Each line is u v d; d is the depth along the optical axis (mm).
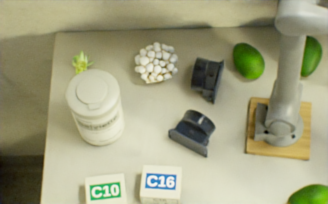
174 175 1514
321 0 1650
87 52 1729
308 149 1559
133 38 1742
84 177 1571
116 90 1480
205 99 1650
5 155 2459
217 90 1645
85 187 1559
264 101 1621
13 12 1689
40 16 1704
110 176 1520
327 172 1549
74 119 1552
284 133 1475
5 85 2010
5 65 1911
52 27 1747
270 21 1726
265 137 1557
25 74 1954
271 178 1548
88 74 1500
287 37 1251
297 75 1353
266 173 1554
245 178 1551
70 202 1544
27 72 1945
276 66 1684
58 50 1736
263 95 1648
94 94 1469
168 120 1629
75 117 1505
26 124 2238
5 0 1646
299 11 1151
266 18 1715
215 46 1719
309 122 1590
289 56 1284
